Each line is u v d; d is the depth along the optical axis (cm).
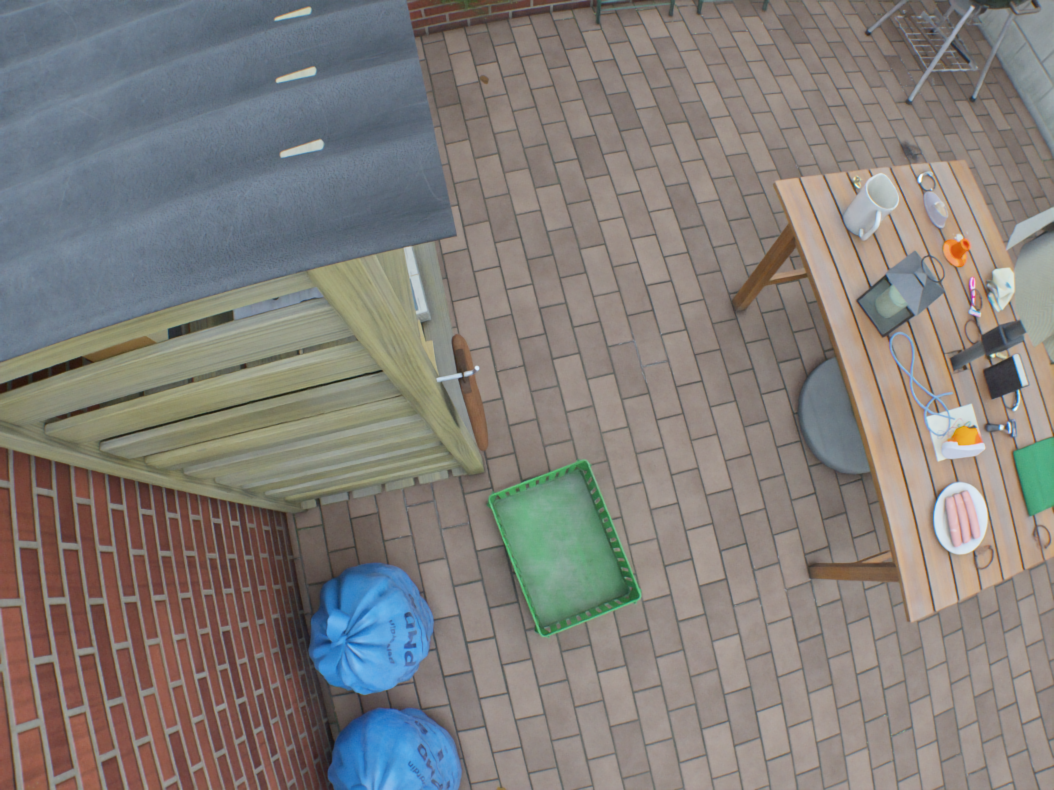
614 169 259.2
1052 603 212.2
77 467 112.3
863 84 270.4
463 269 250.0
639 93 268.3
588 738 209.6
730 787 203.1
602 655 216.4
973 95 265.7
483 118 266.4
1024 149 262.6
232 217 52.0
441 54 275.9
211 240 52.4
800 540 223.5
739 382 237.4
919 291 143.5
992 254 169.0
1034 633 209.6
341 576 192.1
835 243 170.0
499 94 269.5
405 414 135.8
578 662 216.0
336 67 57.9
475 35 278.2
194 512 160.1
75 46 57.1
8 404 76.8
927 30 280.7
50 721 83.6
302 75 57.7
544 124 265.3
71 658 94.3
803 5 282.9
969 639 210.9
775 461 230.2
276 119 54.4
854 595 217.8
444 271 250.2
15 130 54.3
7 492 89.3
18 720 77.2
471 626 219.9
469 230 253.9
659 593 220.7
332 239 53.2
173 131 53.8
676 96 268.1
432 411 130.2
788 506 226.4
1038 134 265.0
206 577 157.2
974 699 205.3
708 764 205.9
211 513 170.2
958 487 151.8
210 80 56.6
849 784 200.7
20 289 50.6
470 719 212.1
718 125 264.0
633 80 270.2
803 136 262.7
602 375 239.4
